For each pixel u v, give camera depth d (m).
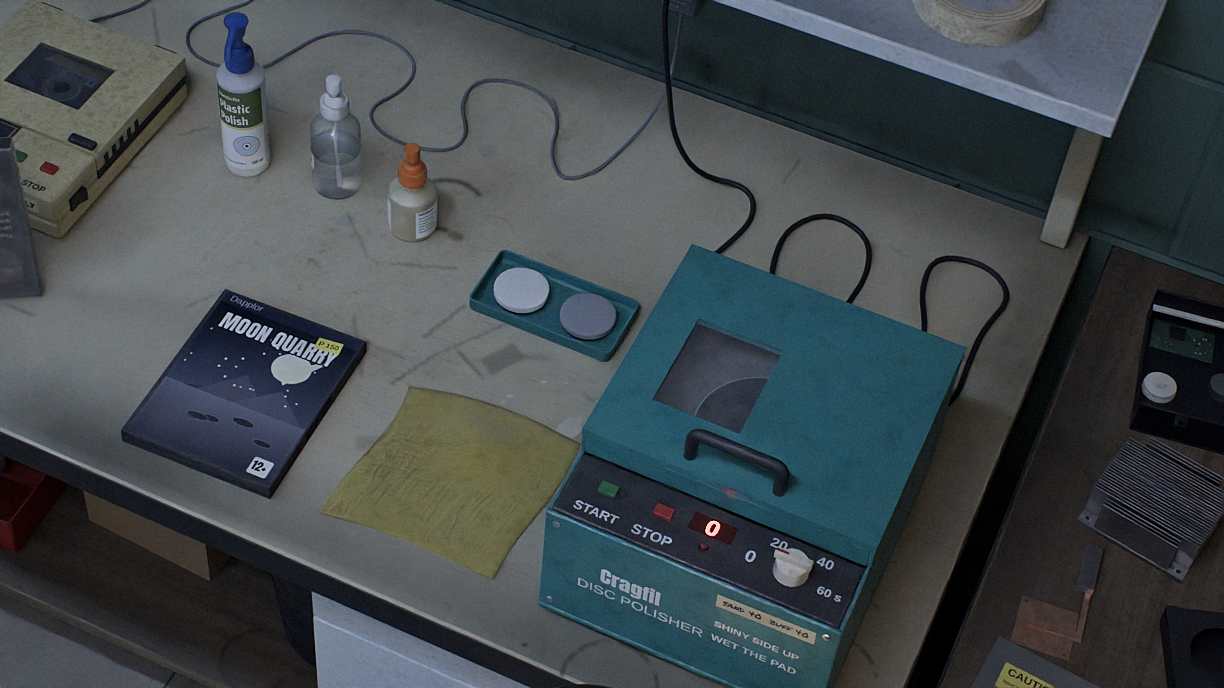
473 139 1.898
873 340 1.559
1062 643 1.574
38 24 1.884
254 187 1.839
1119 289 1.827
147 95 1.832
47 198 1.742
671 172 1.887
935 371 1.543
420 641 1.637
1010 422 1.718
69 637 2.453
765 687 1.499
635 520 1.465
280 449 1.630
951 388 1.570
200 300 1.747
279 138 1.882
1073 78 1.549
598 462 1.497
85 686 2.410
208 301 1.747
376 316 1.748
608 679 1.528
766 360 1.604
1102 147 1.803
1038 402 2.051
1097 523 1.640
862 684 1.540
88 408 1.663
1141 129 1.772
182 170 1.847
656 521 1.466
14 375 1.680
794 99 1.918
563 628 1.555
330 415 1.675
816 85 1.895
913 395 1.526
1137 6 1.611
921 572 1.611
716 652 1.495
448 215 1.832
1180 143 1.764
